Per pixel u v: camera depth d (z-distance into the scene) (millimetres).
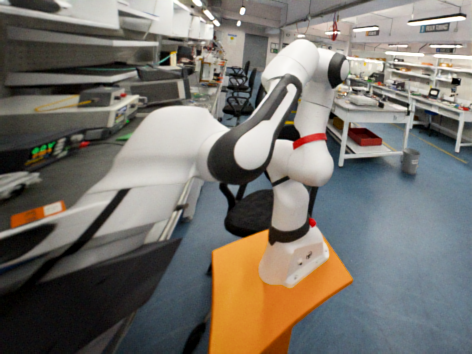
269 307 733
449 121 6100
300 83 595
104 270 376
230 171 416
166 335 1550
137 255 378
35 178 1195
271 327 699
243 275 806
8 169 1265
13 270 892
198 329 1489
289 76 573
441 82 6367
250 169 431
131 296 387
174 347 1509
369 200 2784
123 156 416
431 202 2950
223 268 826
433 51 11355
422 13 7118
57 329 364
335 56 769
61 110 1546
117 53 2834
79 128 1449
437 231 2451
